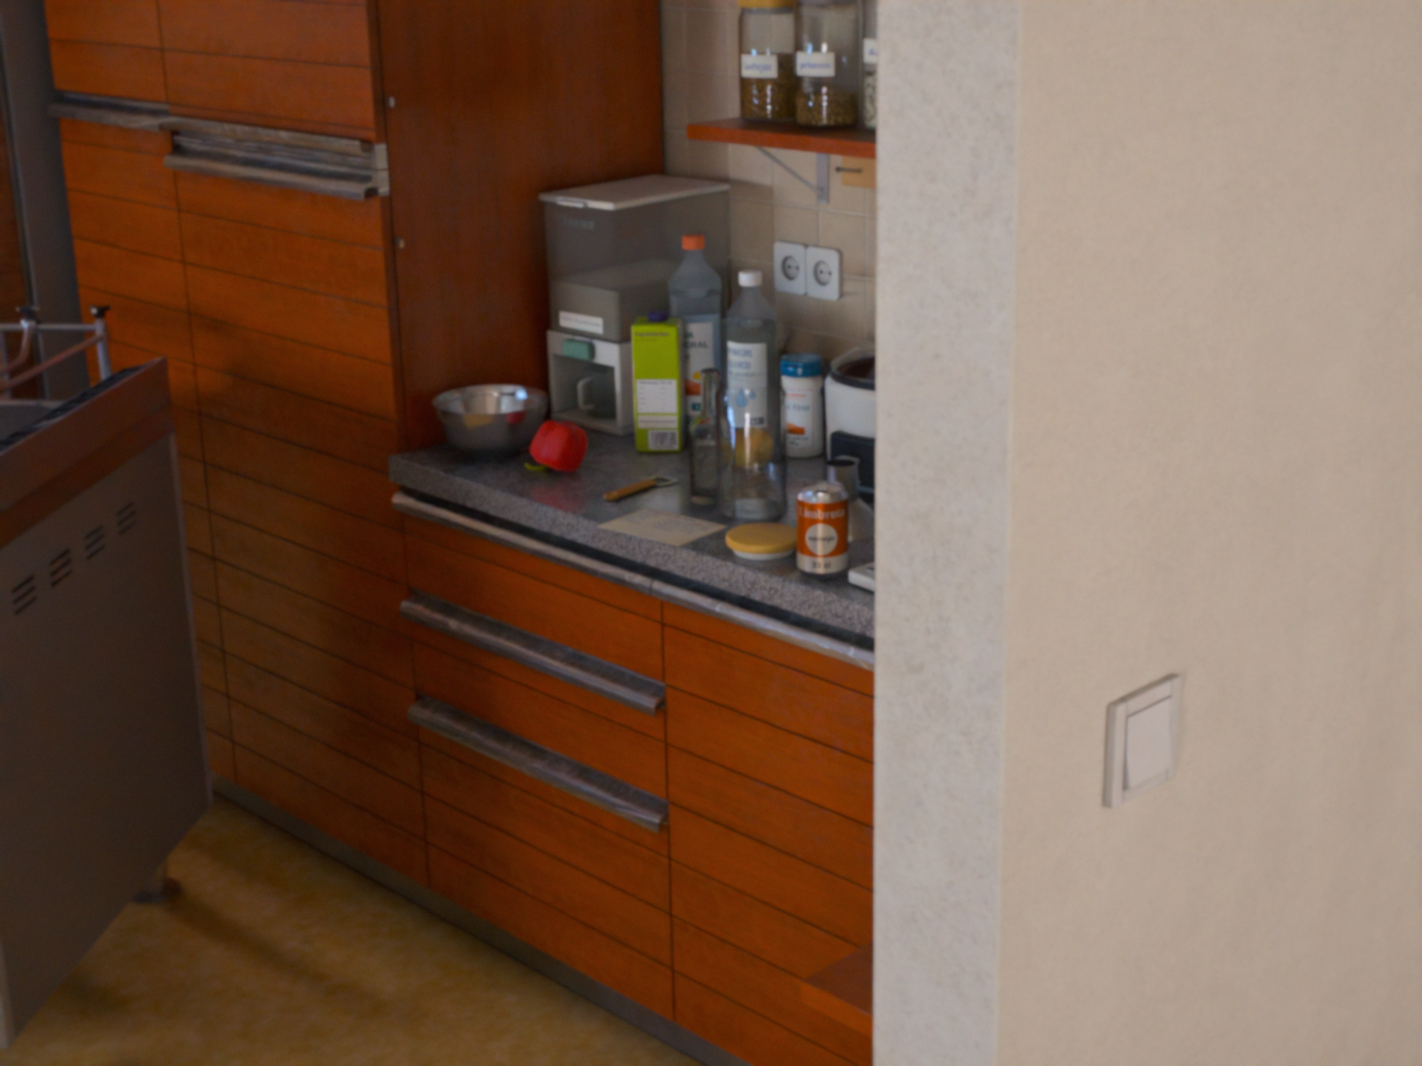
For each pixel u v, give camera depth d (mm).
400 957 3420
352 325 3208
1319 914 1792
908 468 1404
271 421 3451
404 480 3167
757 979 2855
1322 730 1724
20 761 2916
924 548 1411
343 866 3738
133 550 3285
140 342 3718
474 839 3296
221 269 3454
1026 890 1456
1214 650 1571
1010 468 1339
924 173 1334
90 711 3140
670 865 2944
